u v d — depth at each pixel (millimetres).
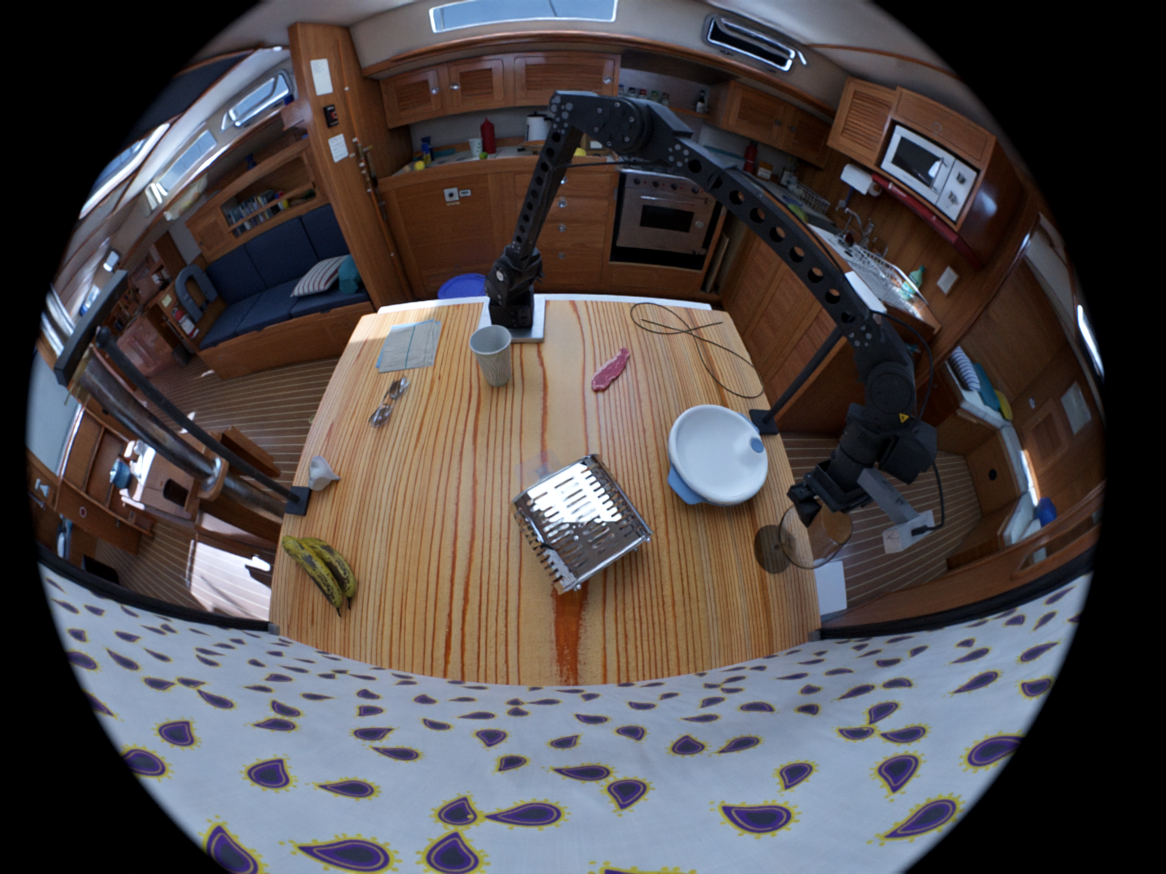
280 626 390
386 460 562
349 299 1388
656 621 444
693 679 367
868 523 1265
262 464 848
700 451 567
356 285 1341
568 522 437
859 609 973
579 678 403
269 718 113
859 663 214
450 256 1610
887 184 557
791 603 446
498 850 62
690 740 177
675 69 834
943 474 1412
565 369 672
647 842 67
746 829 58
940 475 1407
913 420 228
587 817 93
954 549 1117
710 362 700
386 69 619
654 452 584
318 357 1706
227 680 129
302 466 548
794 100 721
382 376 661
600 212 1418
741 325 1686
